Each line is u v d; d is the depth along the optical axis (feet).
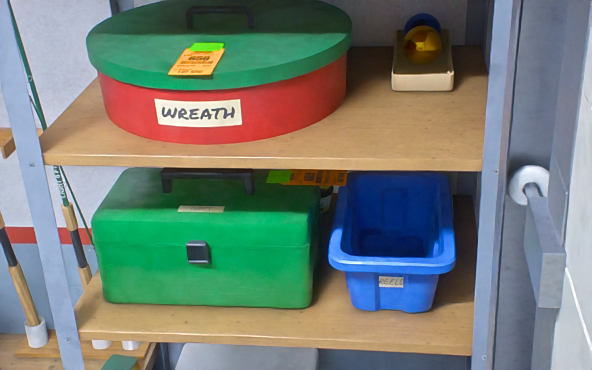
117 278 4.653
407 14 5.195
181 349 6.642
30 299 6.315
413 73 4.771
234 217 4.434
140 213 4.524
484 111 4.278
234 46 4.202
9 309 6.682
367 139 4.051
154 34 4.434
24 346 6.545
